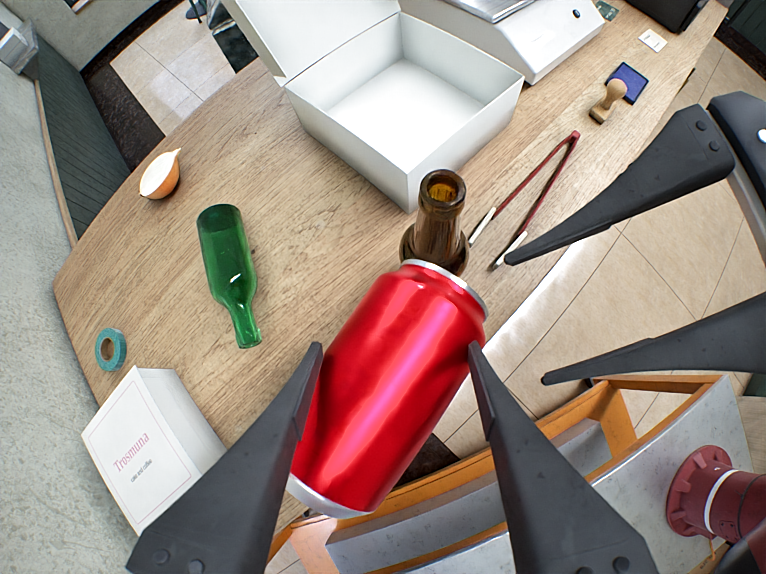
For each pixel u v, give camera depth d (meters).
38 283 0.468
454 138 0.339
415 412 0.134
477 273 0.398
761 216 0.075
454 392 0.149
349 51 0.395
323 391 0.138
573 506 0.067
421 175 0.354
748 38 1.330
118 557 0.265
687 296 1.178
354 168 0.441
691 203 1.255
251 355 0.411
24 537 0.183
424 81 0.462
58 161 0.815
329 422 0.130
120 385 0.338
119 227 0.486
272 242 0.438
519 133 0.430
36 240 0.528
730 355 0.079
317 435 0.129
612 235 1.282
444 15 0.428
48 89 1.087
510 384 1.223
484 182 0.421
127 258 0.469
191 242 0.455
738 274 1.147
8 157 0.553
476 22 0.399
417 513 0.895
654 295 1.205
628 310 1.212
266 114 0.488
